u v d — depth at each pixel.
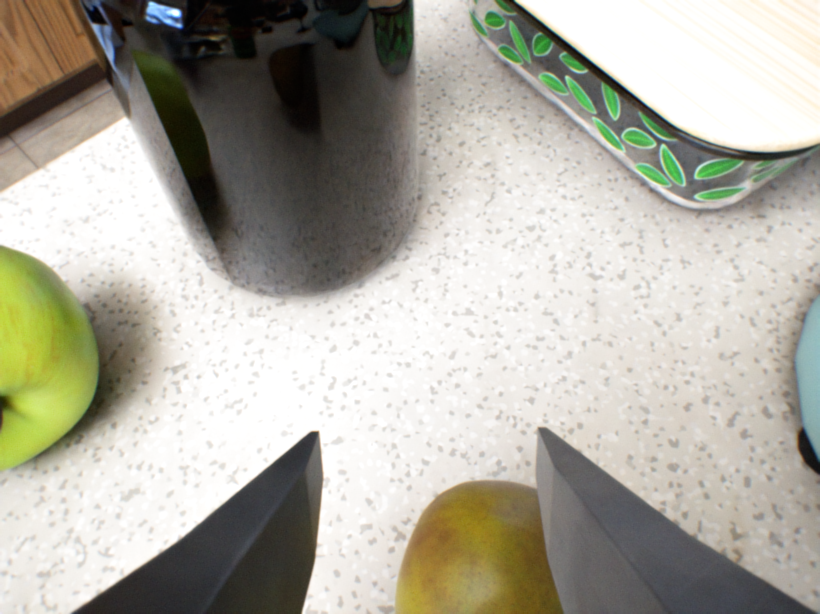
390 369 0.285
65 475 0.267
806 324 0.269
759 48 0.266
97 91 1.722
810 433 0.249
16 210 0.336
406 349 0.289
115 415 0.279
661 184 0.302
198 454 0.269
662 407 0.272
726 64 0.263
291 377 0.285
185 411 0.279
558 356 0.285
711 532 0.247
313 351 0.291
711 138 0.249
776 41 0.268
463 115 0.357
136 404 0.281
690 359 0.282
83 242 0.324
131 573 0.082
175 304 0.305
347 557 0.248
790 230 0.313
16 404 0.243
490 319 0.295
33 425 0.247
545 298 0.299
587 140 0.345
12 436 0.245
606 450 0.264
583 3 0.284
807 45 0.266
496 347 0.288
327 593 0.242
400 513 0.255
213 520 0.094
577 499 0.097
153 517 0.258
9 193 0.342
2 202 0.339
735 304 0.294
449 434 0.270
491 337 0.291
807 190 0.324
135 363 0.291
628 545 0.085
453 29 0.392
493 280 0.305
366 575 0.244
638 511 0.093
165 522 0.256
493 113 0.357
